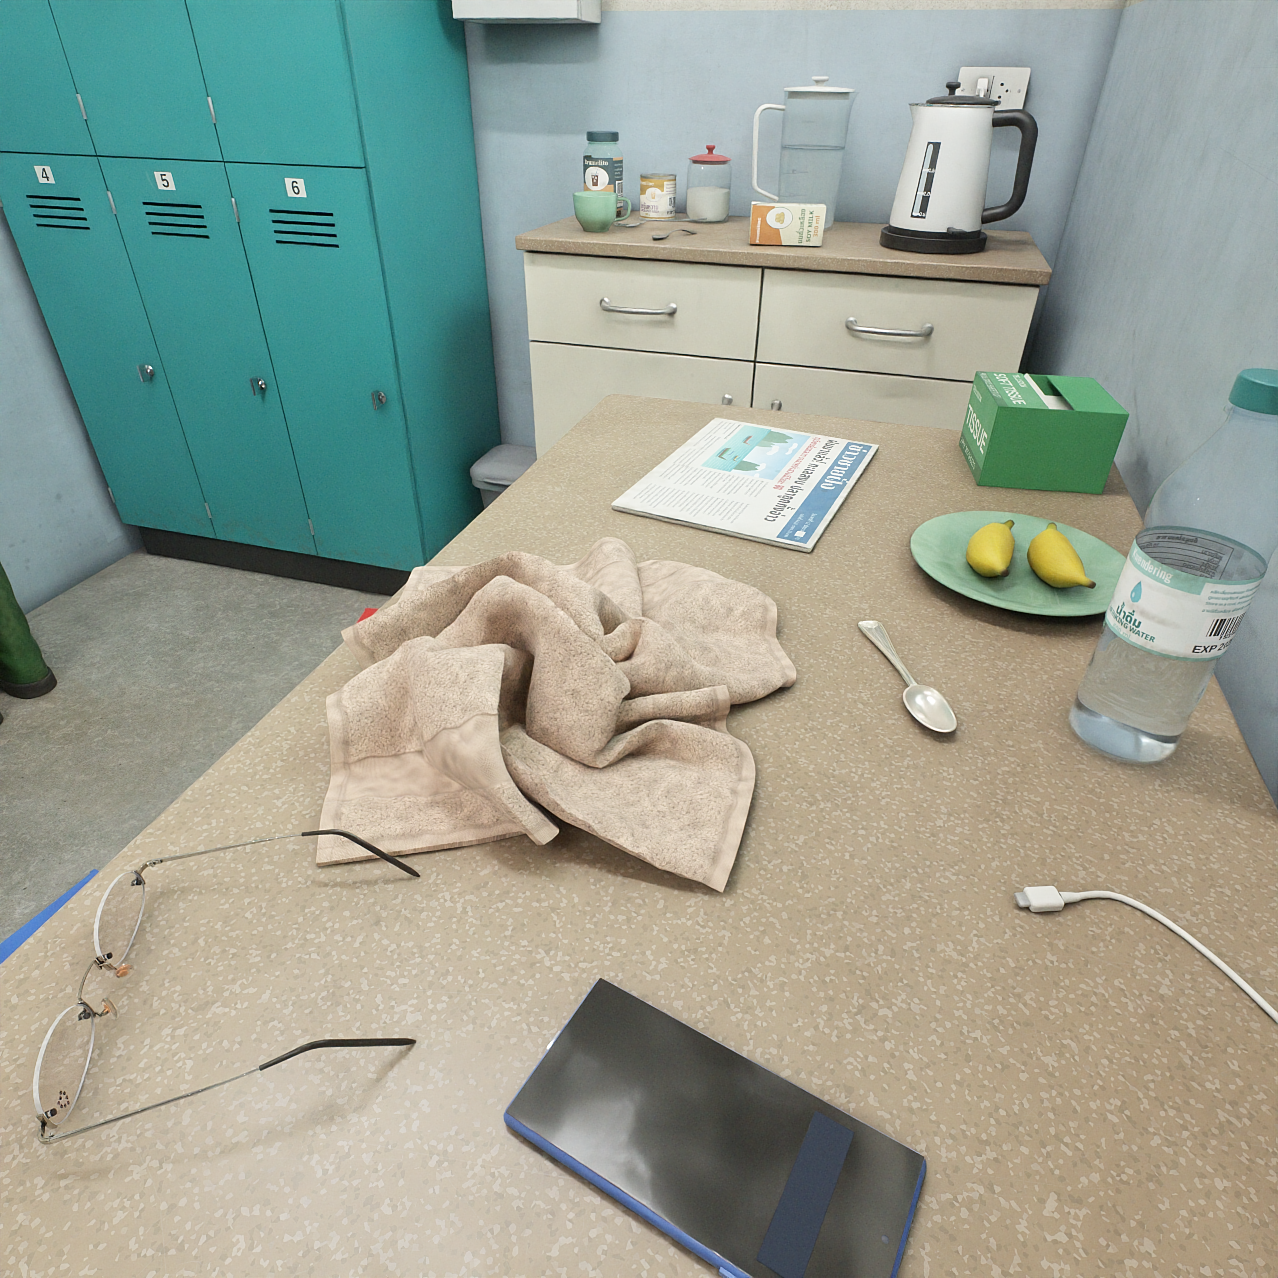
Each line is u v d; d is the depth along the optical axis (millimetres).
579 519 785
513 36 1698
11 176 1696
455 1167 317
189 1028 362
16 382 1869
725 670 572
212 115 1504
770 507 800
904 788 491
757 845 453
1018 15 1459
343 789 476
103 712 1685
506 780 426
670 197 1653
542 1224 302
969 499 835
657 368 1566
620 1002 365
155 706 1703
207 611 2006
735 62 1614
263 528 2025
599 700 474
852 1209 299
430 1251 295
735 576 699
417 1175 315
